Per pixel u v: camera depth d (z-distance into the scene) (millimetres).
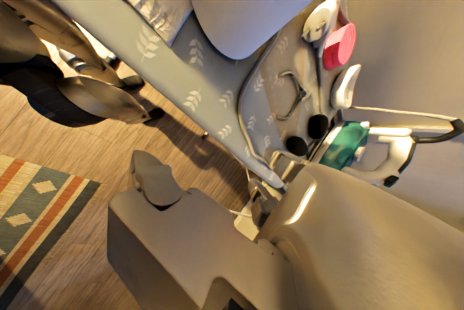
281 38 155
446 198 503
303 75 198
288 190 58
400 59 276
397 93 327
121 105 286
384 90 339
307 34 165
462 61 231
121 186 867
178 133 938
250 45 105
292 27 157
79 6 77
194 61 117
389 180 225
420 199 601
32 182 649
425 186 519
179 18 99
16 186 627
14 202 642
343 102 246
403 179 563
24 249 723
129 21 89
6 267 711
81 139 688
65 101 201
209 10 86
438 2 201
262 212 95
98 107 234
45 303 880
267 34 93
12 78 168
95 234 889
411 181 543
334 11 139
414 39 243
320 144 332
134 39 93
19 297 793
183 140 975
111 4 82
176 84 116
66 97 204
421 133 368
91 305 1065
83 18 80
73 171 717
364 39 284
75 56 360
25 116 571
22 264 742
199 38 113
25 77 171
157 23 94
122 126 758
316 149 333
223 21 87
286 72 172
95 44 601
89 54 358
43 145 628
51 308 912
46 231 745
